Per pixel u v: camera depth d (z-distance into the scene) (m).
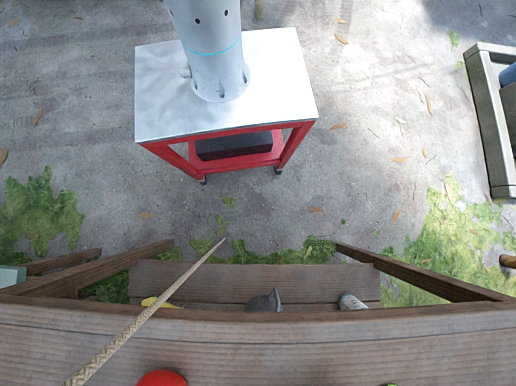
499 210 0.997
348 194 0.991
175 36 1.115
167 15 1.140
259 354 0.191
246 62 0.424
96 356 0.105
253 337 0.193
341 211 0.978
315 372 0.189
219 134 0.432
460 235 0.971
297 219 0.968
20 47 1.093
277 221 0.965
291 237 0.955
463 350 0.193
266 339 0.193
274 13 1.156
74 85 1.057
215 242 0.945
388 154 1.029
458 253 0.956
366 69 1.107
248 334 0.194
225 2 0.222
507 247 0.959
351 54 1.121
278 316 0.213
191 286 0.609
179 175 0.988
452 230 0.974
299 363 0.190
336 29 1.147
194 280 0.612
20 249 0.913
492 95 0.995
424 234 0.961
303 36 1.131
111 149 1.002
